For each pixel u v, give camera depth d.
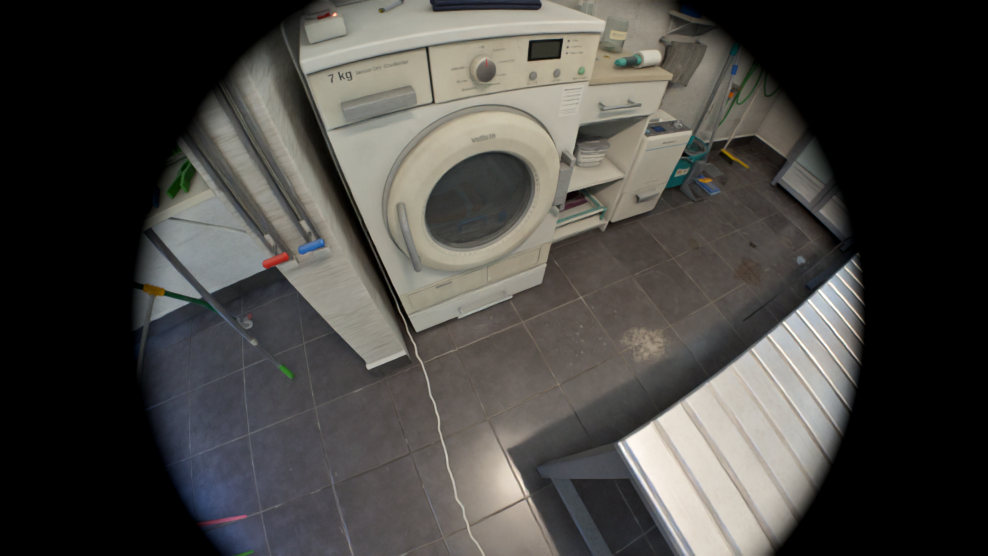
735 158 1.921
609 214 1.444
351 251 0.717
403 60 0.446
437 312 1.168
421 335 1.234
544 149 0.691
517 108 0.622
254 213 0.433
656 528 0.886
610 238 1.527
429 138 0.571
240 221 0.445
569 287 1.366
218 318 1.252
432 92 0.532
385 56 0.429
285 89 0.492
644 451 0.301
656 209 1.660
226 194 0.385
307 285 0.634
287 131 0.427
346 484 0.944
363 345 0.934
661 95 0.915
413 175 0.605
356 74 0.431
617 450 0.324
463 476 0.974
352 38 0.416
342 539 0.855
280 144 0.386
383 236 0.756
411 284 0.965
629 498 0.938
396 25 0.450
